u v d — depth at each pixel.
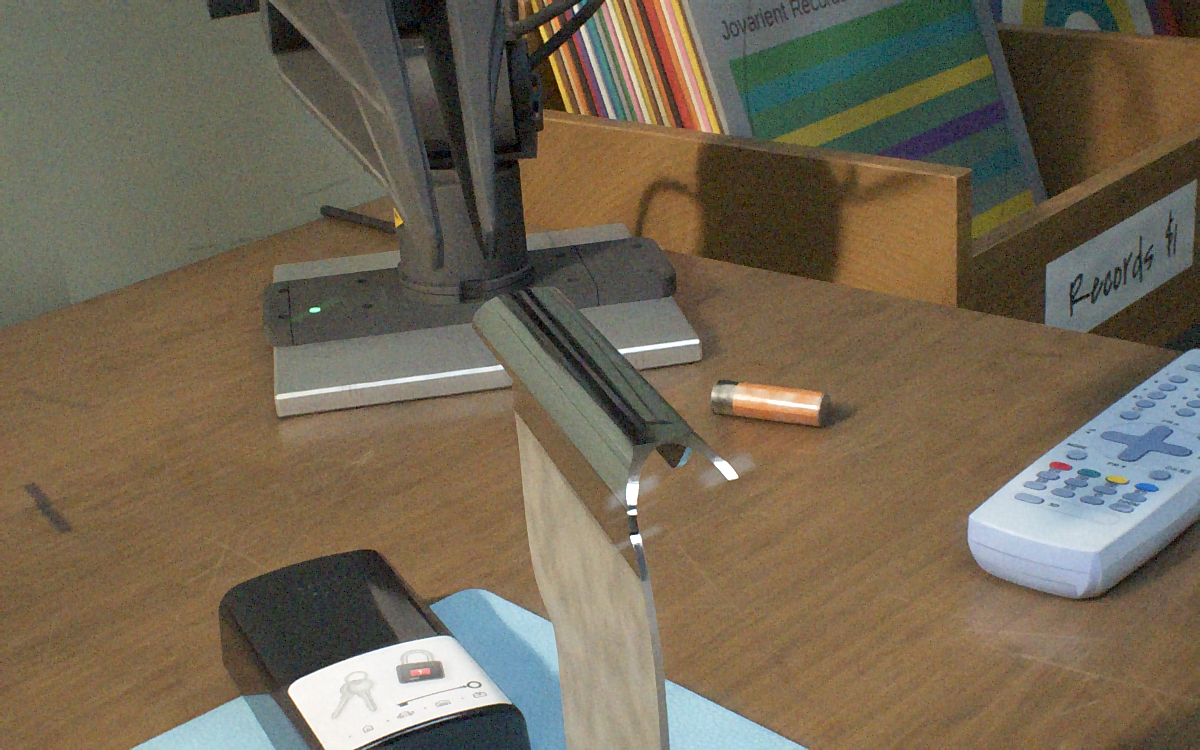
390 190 0.440
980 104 1.272
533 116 0.846
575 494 0.336
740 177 1.066
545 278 0.887
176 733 0.560
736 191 1.071
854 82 1.178
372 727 0.500
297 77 0.457
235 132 1.040
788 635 0.595
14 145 0.937
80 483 0.754
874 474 0.703
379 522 0.698
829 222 1.032
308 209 1.091
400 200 0.437
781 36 1.133
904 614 0.602
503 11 0.803
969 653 0.576
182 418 0.812
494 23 0.418
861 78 1.184
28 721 0.582
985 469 0.700
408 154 0.417
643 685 0.313
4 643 0.632
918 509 0.673
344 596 0.571
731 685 0.570
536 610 0.624
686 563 0.647
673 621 0.610
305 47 0.461
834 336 0.844
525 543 0.672
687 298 0.908
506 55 0.801
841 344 0.834
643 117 1.136
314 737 0.505
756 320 0.871
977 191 1.257
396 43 0.413
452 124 0.443
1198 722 0.531
